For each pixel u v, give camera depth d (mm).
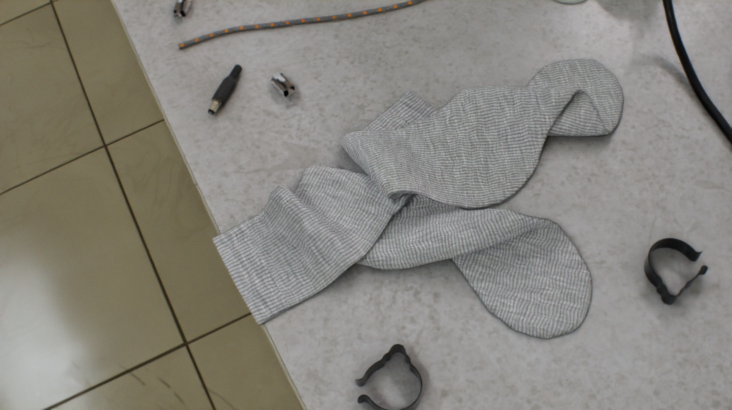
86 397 1276
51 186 1491
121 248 1416
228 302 1353
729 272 512
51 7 1741
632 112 580
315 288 516
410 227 529
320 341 502
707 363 481
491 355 492
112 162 1515
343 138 566
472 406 476
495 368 488
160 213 1449
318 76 610
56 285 1383
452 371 488
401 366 491
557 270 515
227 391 1274
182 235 1424
